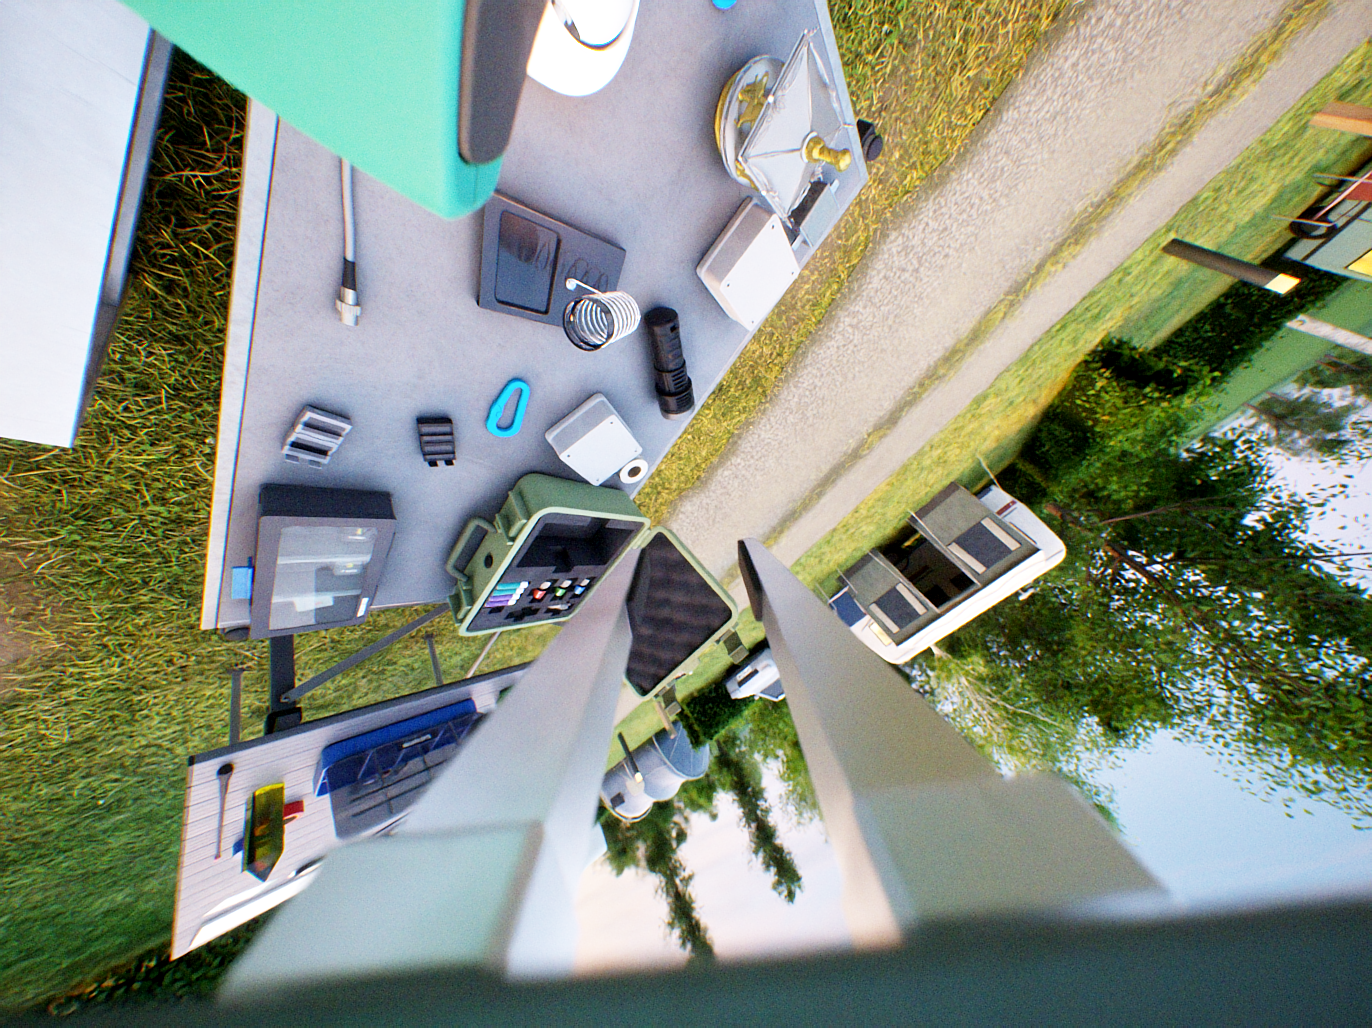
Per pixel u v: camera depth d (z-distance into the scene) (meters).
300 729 0.494
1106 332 5.015
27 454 0.633
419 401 0.381
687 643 0.678
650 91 0.305
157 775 1.346
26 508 0.687
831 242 1.272
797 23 0.325
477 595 0.554
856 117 1.005
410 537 0.498
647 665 0.711
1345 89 3.062
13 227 0.296
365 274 0.292
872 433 2.845
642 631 0.713
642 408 0.559
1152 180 2.284
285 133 0.228
